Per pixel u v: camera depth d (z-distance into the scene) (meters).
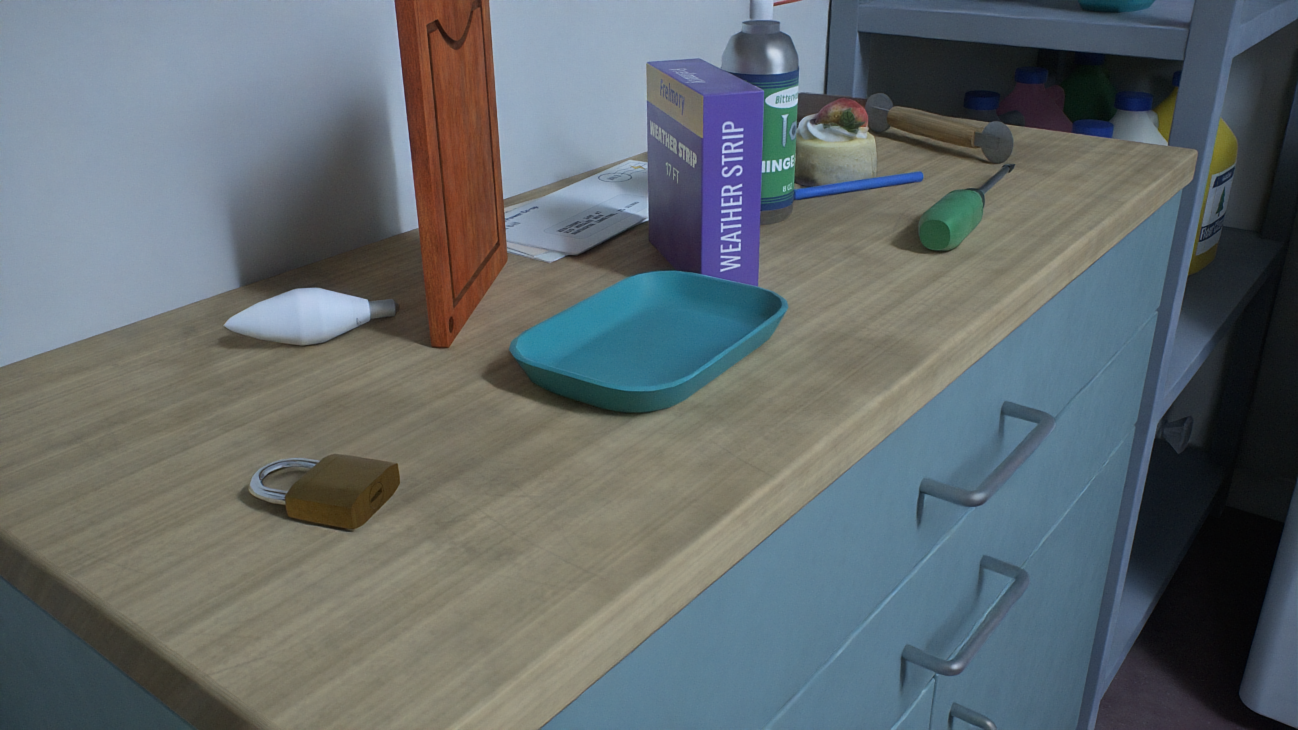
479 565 0.449
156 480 0.514
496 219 0.751
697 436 0.545
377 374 0.615
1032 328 0.784
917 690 0.785
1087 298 0.880
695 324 0.662
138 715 0.446
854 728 0.699
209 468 0.524
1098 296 0.905
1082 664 1.261
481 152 0.701
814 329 0.663
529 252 0.790
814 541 0.576
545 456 0.529
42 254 0.641
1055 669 1.148
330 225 0.796
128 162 0.667
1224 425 1.845
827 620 0.618
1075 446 0.973
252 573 0.447
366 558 0.455
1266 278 1.627
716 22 1.104
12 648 0.529
